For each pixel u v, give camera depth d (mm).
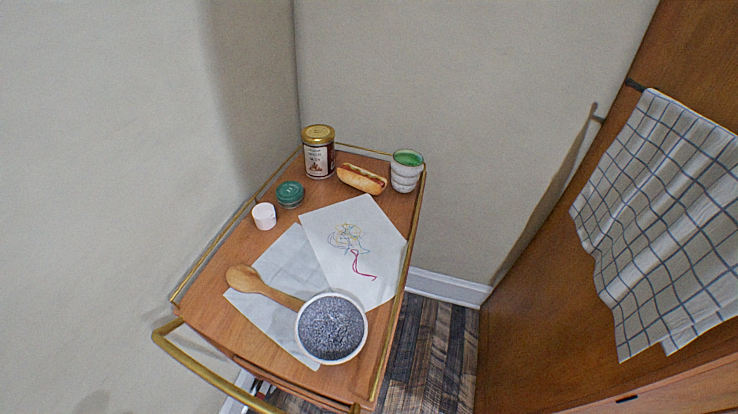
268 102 679
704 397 257
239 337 400
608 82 488
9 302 161
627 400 304
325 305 423
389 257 559
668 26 307
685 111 246
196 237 523
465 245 1035
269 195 682
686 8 258
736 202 163
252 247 551
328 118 858
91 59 219
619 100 483
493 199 853
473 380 990
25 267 181
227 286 472
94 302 284
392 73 696
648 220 309
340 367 383
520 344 750
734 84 190
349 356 339
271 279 495
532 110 623
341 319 421
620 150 407
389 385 980
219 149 540
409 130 797
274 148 778
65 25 173
